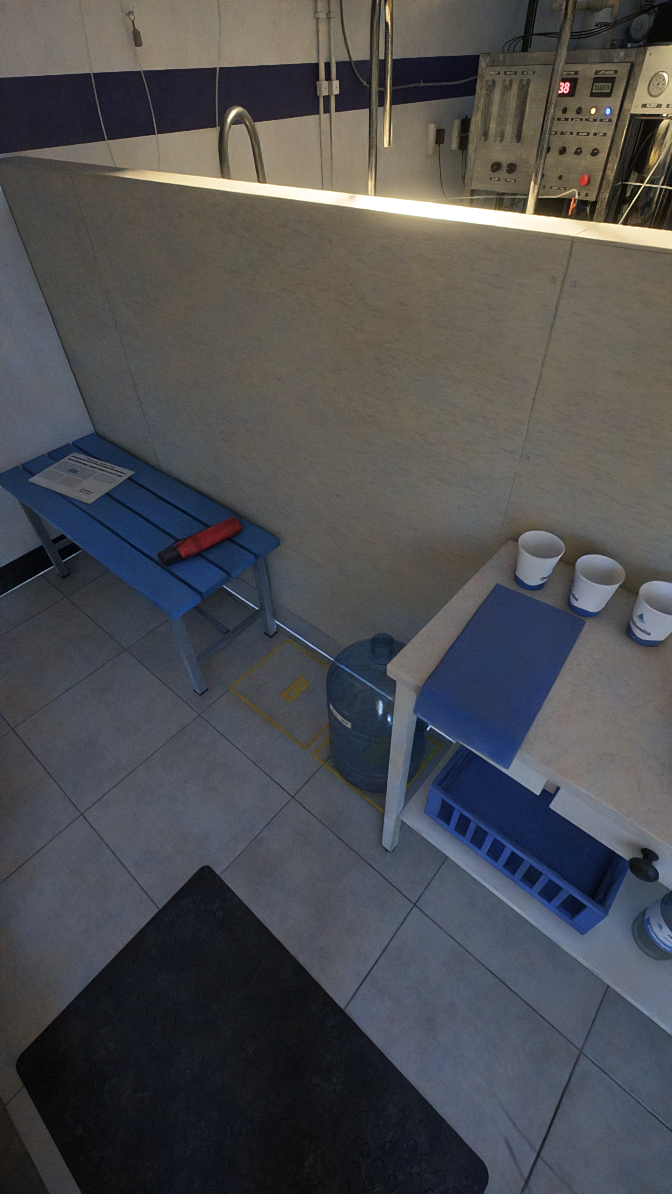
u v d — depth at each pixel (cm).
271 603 173.2
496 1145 96.2
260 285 104.3
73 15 142.5
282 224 93.0
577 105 214.6
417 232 78.2
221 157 114.0
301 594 164.2
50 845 135.9
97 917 124.0
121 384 165.3
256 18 177.2
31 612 194.7
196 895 126.1
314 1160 95.3
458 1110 99.5
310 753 151.7
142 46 157.0
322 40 195.1
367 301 90.3
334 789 144.0
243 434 136.7
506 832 112.2
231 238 102.5
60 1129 99.1
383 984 113.4
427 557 116.4
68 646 182.6
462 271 77.0
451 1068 103.7
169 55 163.2
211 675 172.1
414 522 113.0
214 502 164.2
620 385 71.6
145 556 147.3
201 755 152.3
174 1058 105.5
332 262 90.6
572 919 98.8
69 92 149.2
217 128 183.7
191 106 174.4
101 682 171.5
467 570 110.5
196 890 127.0
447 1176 93.4
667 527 78.1
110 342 155.3
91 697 167.5
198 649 179.9
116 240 126.5
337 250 88.6
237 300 110.9
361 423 107.1
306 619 171.4
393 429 102.4
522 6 269.2
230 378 127.2
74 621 190.8
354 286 90.3
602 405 74.5
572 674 76.4
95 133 158.0
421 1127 97.7
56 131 150.9
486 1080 102.3
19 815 141.6
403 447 103.2
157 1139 97.6
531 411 82.1
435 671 76.7
